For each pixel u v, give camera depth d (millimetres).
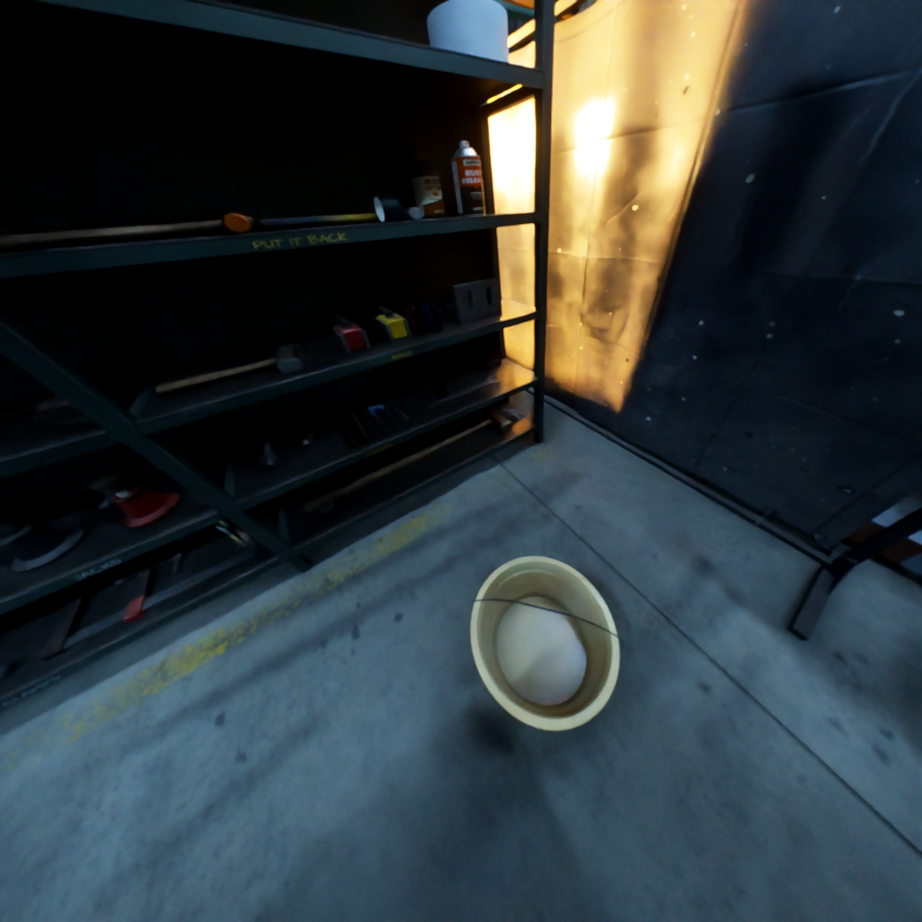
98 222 565
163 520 684
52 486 713
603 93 769
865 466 684
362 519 979
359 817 553
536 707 625
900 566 860
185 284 671
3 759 642
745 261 693
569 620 785
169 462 589
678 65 644
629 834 522
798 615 757
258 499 735
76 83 486
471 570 922
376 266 877
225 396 597
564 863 503
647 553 935
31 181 506
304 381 658
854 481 714
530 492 1166
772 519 1007
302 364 678
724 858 498
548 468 1261
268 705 690
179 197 605
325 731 649
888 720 616
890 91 459
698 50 609
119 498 647
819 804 537
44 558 605
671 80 663
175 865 523
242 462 837
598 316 1087
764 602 805
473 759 604
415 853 519
